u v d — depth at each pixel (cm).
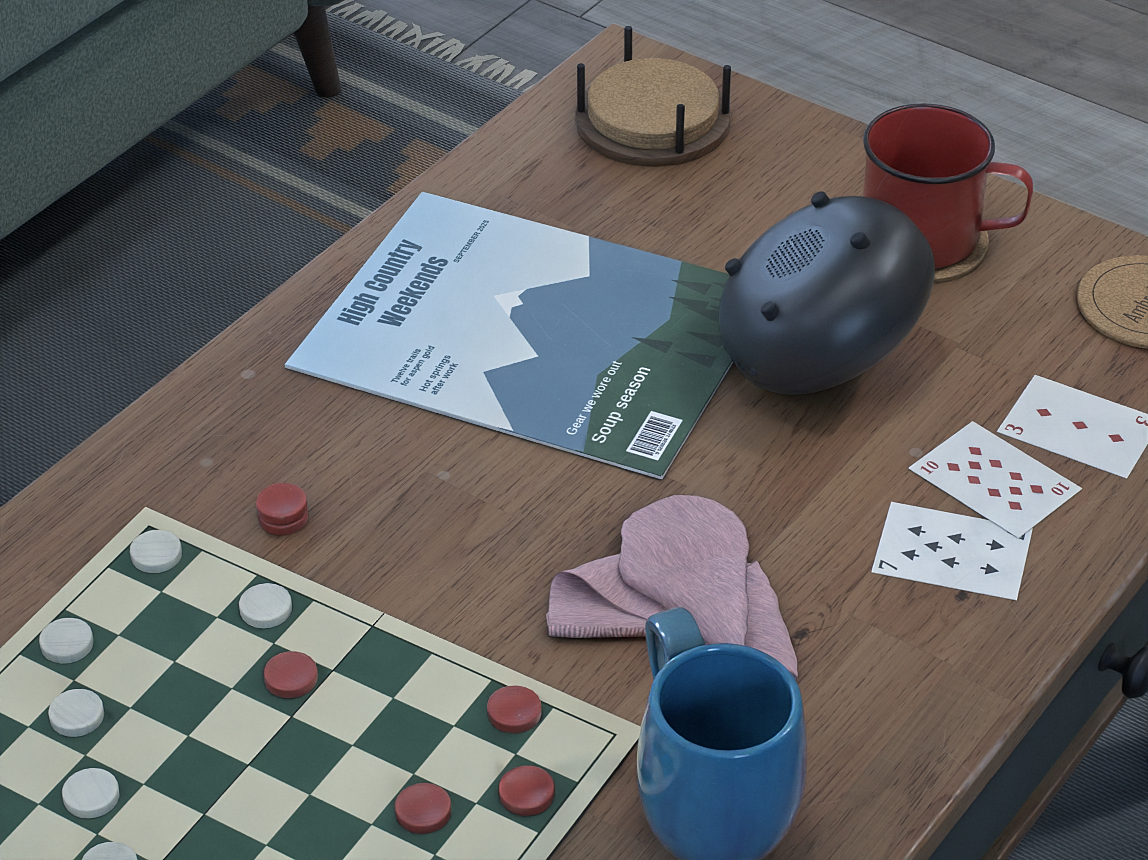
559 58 279.2
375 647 154.3
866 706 151.1
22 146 227.8
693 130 189.4
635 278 179.2
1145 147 267.0
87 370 241.8
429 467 166.1
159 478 165.5
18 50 217.9
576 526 162.1
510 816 144.9
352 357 173.3
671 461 165.9
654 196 186.6
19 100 225.1
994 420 169.0
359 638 154.8
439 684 152.1
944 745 148.9
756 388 171.4
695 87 192.4
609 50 200.1
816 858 143.0
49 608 156.7
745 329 166.5
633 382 171.3
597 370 172.2
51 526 162.3
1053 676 152.8
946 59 278.7
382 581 158.7
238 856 142.9
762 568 159.3
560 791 146.2
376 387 171.1
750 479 165.1
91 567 159.2
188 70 242.8
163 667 153.2
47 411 237.6
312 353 173.6
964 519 162.2
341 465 166.2
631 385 171.1
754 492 164.2
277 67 277.4
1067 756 188.6
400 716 150.3
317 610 156.5
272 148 266.8
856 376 165.8
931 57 279.0
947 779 147.0
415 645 154.4
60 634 154.3
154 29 236.3
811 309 163.4
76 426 236.1
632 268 180.0
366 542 161.1
